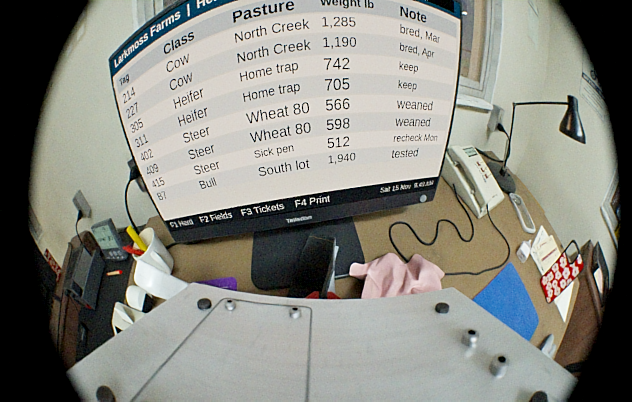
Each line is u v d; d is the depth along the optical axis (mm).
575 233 383
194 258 386
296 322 59
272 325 55
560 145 469
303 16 153
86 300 204
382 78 207
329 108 224
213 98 187
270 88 197
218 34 144
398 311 63
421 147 274
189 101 180
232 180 258
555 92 380
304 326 57
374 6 150
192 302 59
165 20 105
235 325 52
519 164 910
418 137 263
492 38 372
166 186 236
